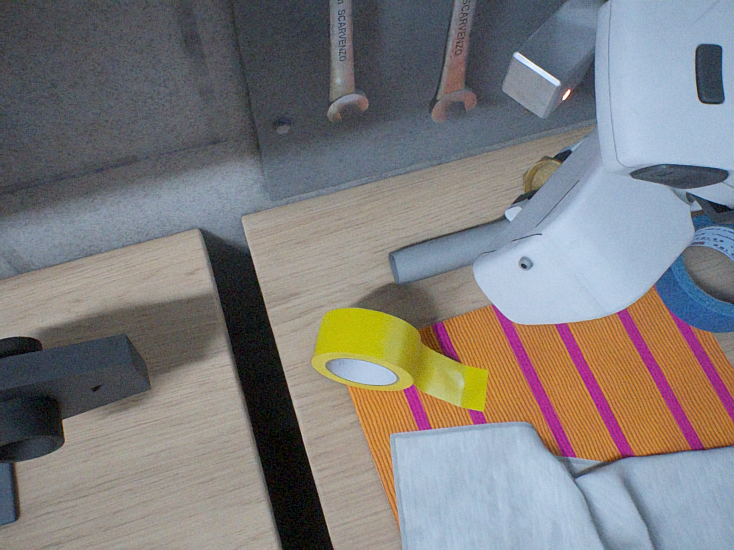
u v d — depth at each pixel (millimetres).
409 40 534
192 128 562
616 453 596
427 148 670
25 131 510
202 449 593
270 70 516
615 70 252
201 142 580
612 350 636
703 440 603
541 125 697
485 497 578
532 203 359
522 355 632
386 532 568
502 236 350
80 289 654
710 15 254
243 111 564
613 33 255
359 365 610
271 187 645
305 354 631
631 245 301
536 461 579
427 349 603
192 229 684
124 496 576
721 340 645
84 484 579
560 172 367
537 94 310
